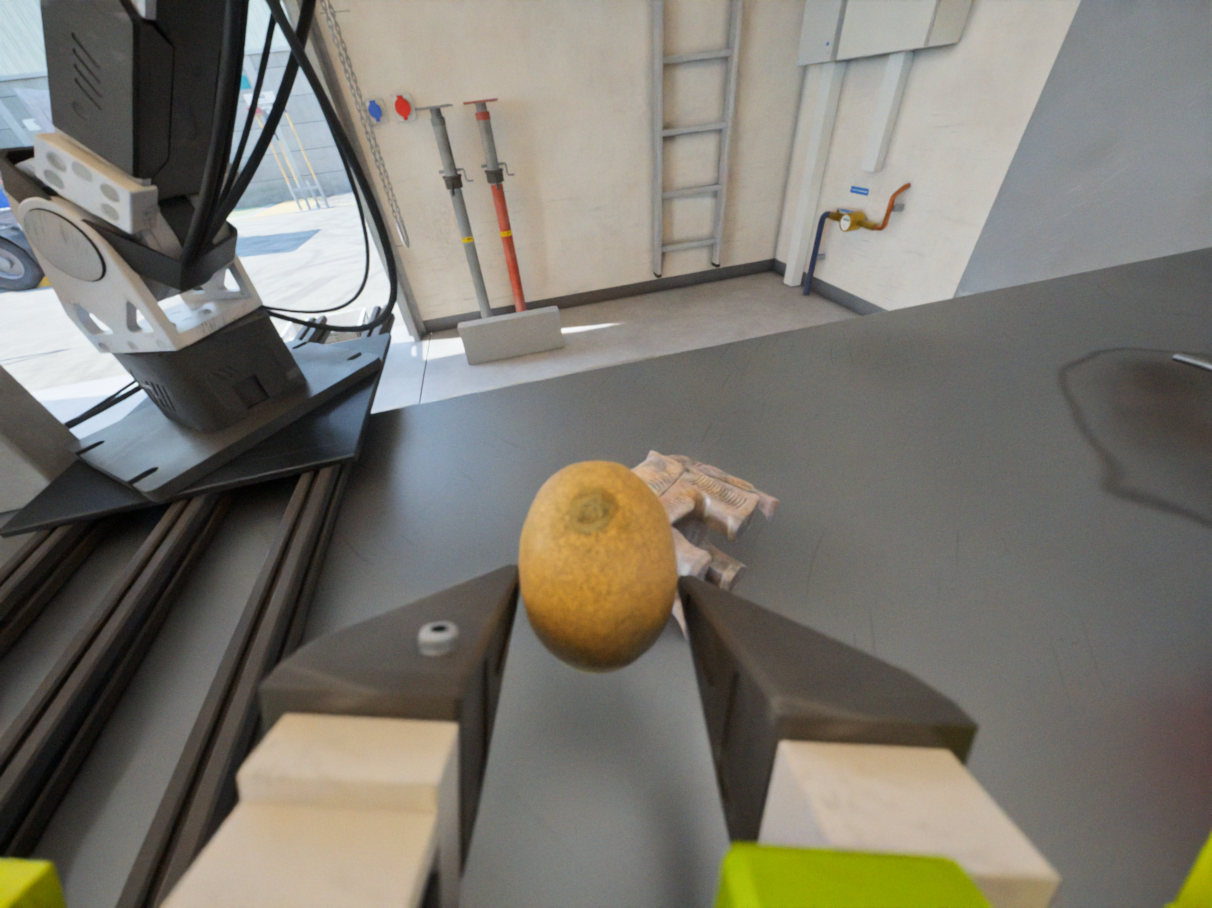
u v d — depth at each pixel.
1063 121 1.249
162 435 0.305
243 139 0.229
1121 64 1.117
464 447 0.318
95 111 0.198
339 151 0.228
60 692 0.179
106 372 2.611
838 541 0.223
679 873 0.134
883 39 1.637
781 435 0.293
